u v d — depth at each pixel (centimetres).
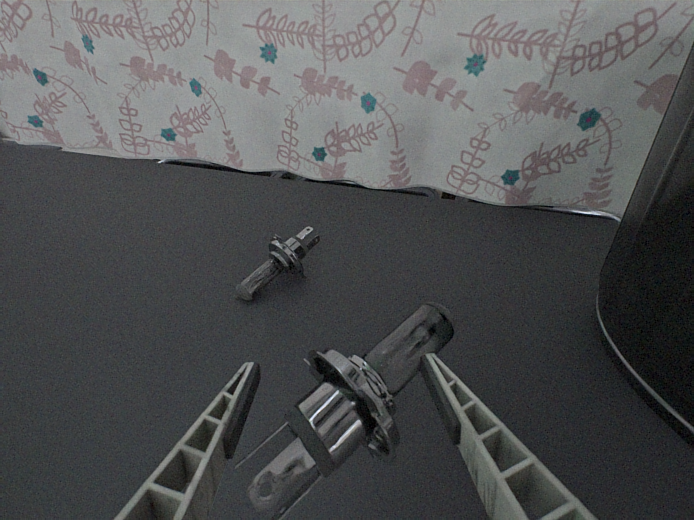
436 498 15.2
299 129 46.1
